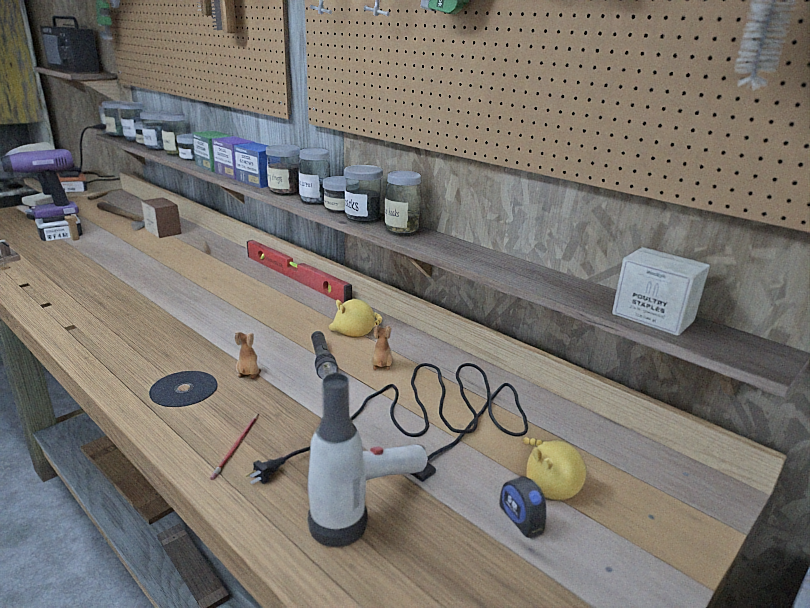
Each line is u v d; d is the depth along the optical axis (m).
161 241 1.889
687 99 0.898
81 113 2.649
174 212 1.917
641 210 1.018
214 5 1.570
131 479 1.830
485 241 1.273
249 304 1.500
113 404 1.098
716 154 0.892
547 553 0.825
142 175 2.389
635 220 1.031
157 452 0.983
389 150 1.393
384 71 1.304
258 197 1.593
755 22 0.812
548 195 1.135
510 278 1.120
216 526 0.846
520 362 1.224
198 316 1.430
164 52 1.943
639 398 1.058
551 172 1.092
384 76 1.308
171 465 0.956
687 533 0.867
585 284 1.107
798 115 0.808
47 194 2.033
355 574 0.781
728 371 0.860
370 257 1.552
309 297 1.552
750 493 0.948
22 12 2.644
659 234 1.009
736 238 0.927
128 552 1.606
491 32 1.095
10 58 2.667
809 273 0.872
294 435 1.037
